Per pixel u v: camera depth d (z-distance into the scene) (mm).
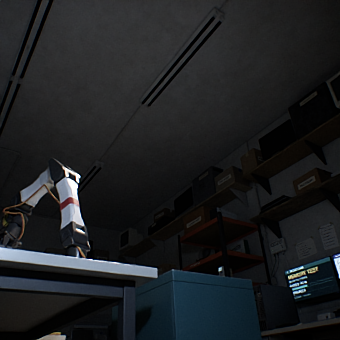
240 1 2682
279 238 3456
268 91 3554
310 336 2644
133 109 3671
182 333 1034
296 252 3281
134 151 4338
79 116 3717
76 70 3174
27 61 2959
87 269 914
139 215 6006
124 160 4499
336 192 3044
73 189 1222
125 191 5227
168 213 5059
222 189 3988
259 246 3685
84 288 941
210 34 2831
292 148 3326
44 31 2809
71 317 1311
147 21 2785
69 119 3749
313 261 2911
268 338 2544
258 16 2803
